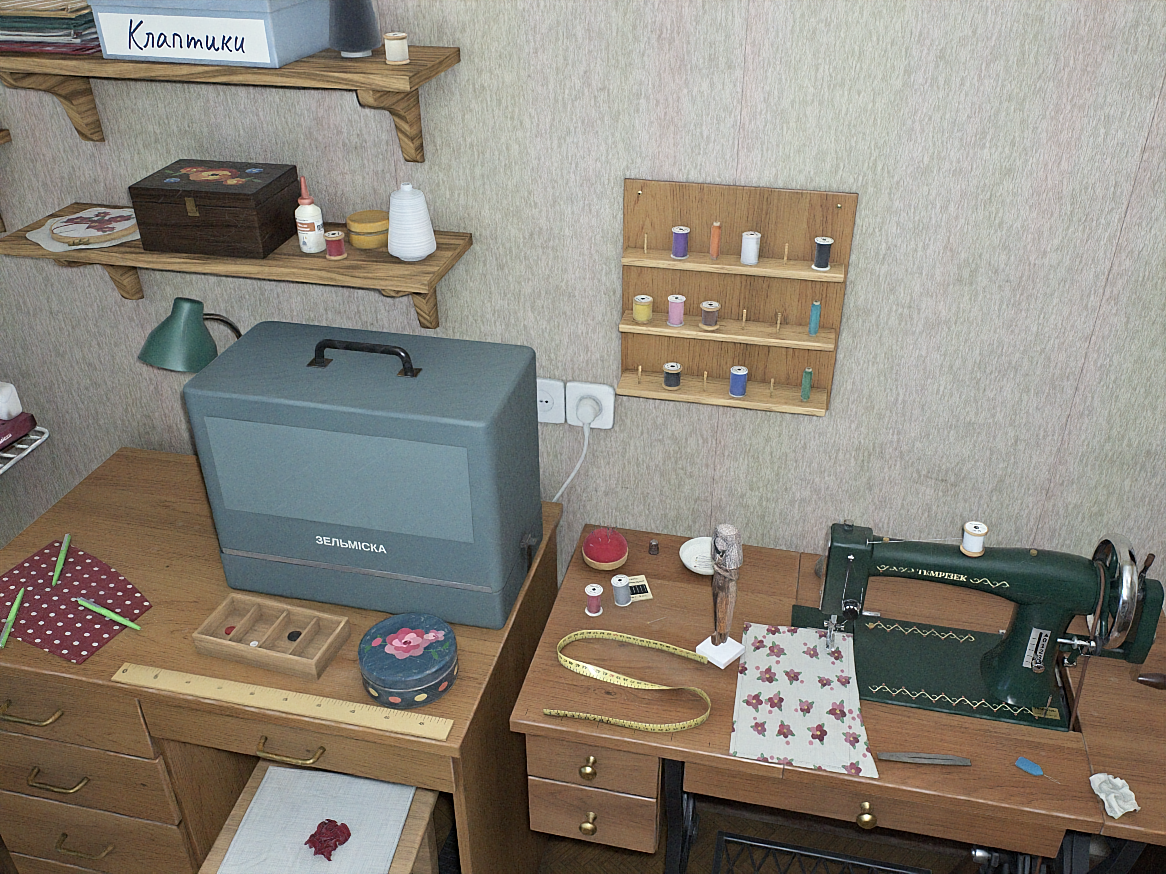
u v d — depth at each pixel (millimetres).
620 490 1796
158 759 1529
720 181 1474
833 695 1393
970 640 1488
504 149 1523
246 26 1318
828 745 1325
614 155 1490
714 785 1360
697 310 1578
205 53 1353
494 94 1483
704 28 1372
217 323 1807
